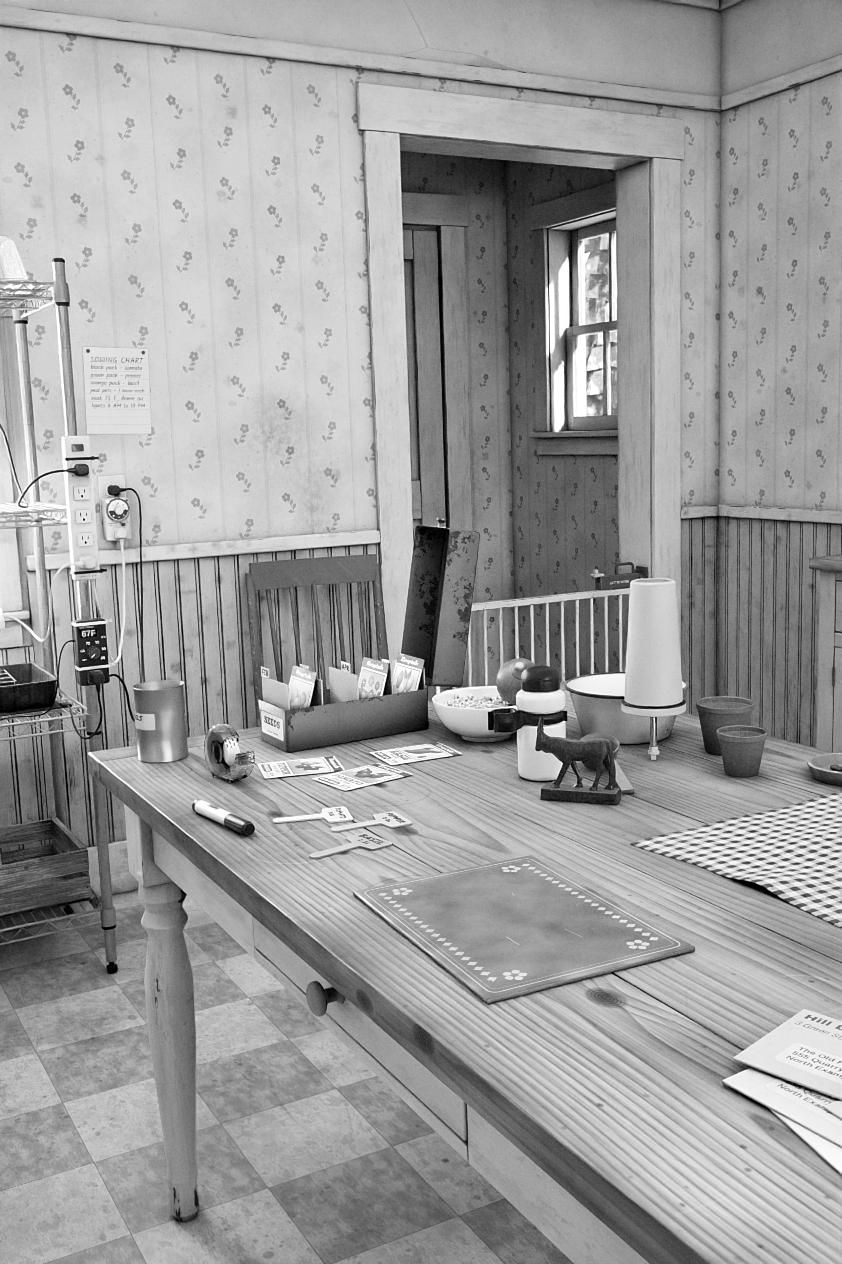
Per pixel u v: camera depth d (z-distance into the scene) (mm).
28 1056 2539
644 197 4041
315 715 1905
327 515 3614
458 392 5222
